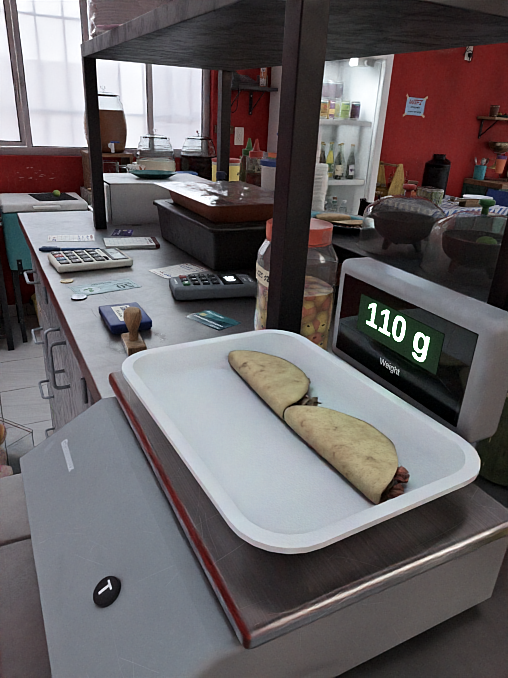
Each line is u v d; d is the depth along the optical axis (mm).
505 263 772
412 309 410
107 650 287
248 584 275
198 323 891
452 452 361
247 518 307
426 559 300
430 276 1001
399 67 4007
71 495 397
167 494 345
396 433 399
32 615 368
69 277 1091
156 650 275
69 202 2859
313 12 485
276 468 362
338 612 295
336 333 509
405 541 309
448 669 347
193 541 306
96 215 1512
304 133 527
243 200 1176
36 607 374
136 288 1047
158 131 3452
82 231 1494
